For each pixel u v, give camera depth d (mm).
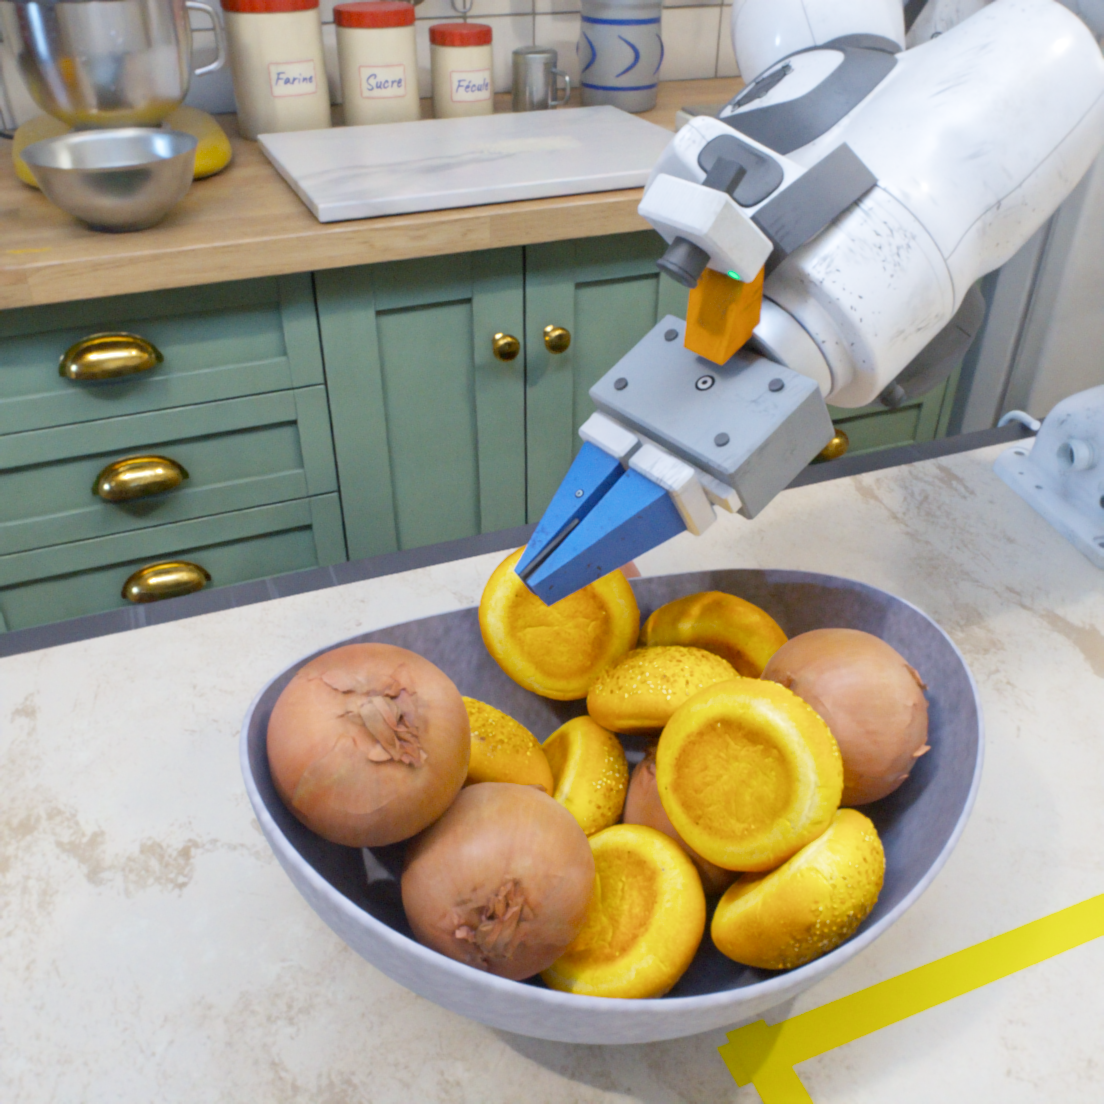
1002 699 593
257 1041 420
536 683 481
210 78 1491
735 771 397
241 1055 415
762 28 643
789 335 397
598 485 409
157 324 1085
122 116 1149
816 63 464
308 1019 428
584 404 1342
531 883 372
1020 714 583
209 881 486
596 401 435
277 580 692
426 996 345
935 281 399
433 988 330
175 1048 417
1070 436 753
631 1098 402
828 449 1505
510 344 1211
